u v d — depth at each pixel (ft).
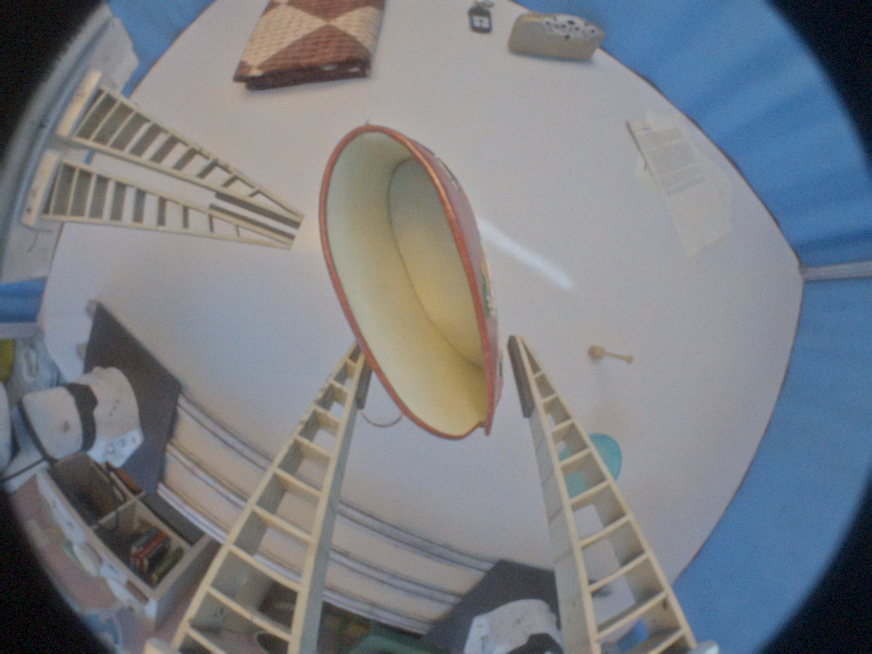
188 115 1.461
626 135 1.644
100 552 1.705
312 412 0.243
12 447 0.451
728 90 1.202
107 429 1.101
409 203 0.375
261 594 3.245
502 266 1.604
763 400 1.776
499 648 1.231
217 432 1.427
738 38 0.786
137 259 1.464
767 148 1.327
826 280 1.510
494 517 1.628
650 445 1.686
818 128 0.775
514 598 1.530
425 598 1.514
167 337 1.492
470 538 1.623
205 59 1.448
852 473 0.706
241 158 1.503
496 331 0.318
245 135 1.500
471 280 0.234
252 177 1.512
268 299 1.534
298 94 1.515
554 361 1.630
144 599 1.697
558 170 1.616
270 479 0.185
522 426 1.626
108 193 1.422
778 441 1.605
